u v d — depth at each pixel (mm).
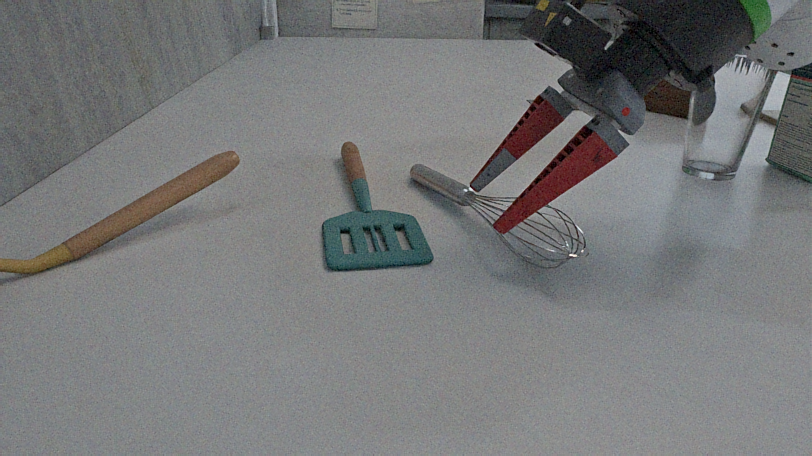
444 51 1584
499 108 1001
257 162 725
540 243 532
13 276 464
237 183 658
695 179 694
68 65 711
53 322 408
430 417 330
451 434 319
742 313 432
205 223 560
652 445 314
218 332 400
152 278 465
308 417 329
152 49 959
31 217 567
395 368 369
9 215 570
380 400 342
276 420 326
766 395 351
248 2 1590
